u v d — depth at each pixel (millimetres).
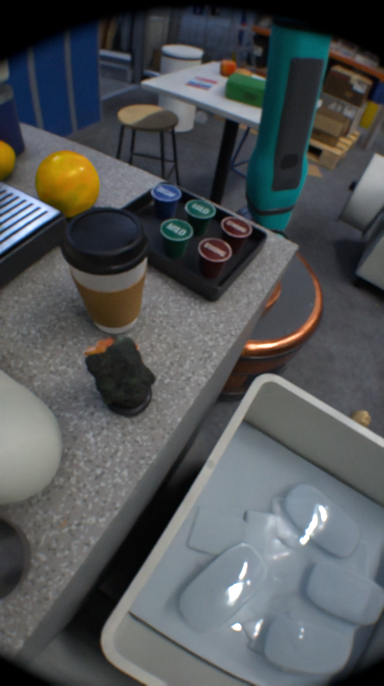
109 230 221
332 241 1929
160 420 265
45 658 350
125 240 216
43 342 287
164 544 430
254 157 622
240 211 788
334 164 2399
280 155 582
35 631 188
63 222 332
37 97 1681
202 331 317
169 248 345
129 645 402
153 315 319
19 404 187
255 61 3315
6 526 195
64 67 1686
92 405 263
